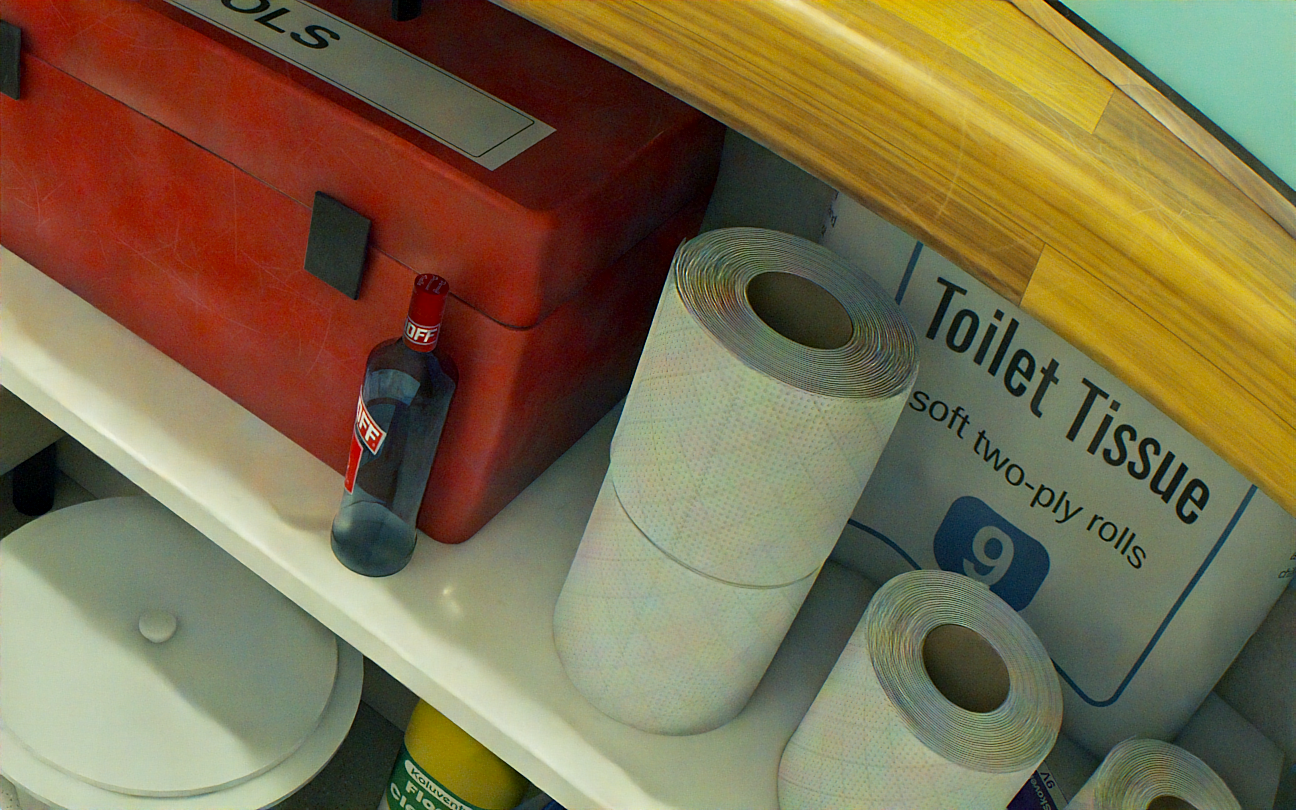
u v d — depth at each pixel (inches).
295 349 28.21
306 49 25.96
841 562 27.37
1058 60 10.64
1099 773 19.00
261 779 38.75
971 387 23.26
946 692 22.15
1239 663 23.91
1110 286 9.49
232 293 28.79
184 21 26.58
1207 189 9.34
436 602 26.91
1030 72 10.36
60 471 57.13
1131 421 20.50
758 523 21.01
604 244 24.52
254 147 26.34
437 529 27.63
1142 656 21.84
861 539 26.72
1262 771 23.03
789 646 26.06
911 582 21.95
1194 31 9.43
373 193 24.77
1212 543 19.72
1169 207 9.03
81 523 44.58
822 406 19.27
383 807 42.90
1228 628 20.15
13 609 42.23
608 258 24.95
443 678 25.70
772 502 20.67
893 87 10.43
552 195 23.01
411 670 26.14
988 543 23.97
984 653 21.16
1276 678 23.11
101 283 31.84
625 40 12.35
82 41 28.38
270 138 25.96
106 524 44.53
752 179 30.06
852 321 20.46
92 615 41.98
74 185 30.81
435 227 24.09
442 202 23.75
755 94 11.55
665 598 22.79
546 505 28.63
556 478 29.16
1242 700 24.09
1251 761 23.25
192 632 41.57
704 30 11.64
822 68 10.89
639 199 24.80
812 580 22.37
